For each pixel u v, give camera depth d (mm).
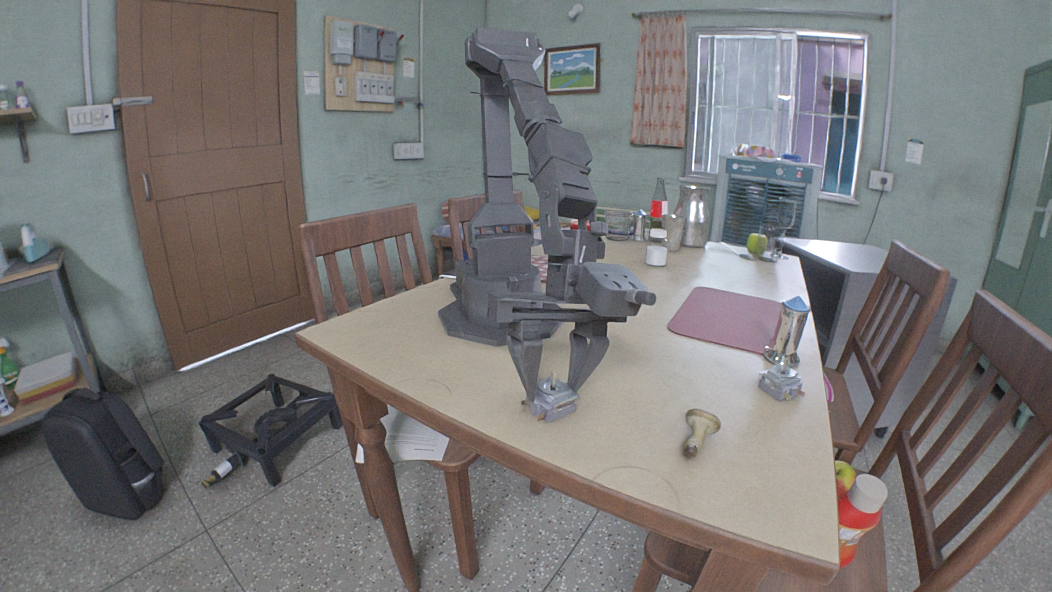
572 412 430
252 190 1956
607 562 964
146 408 1422
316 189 2342
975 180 1639
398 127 2769
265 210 2051
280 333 2266
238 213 1915
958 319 1883
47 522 758
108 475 811
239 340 2042
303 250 844
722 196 2146
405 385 474
